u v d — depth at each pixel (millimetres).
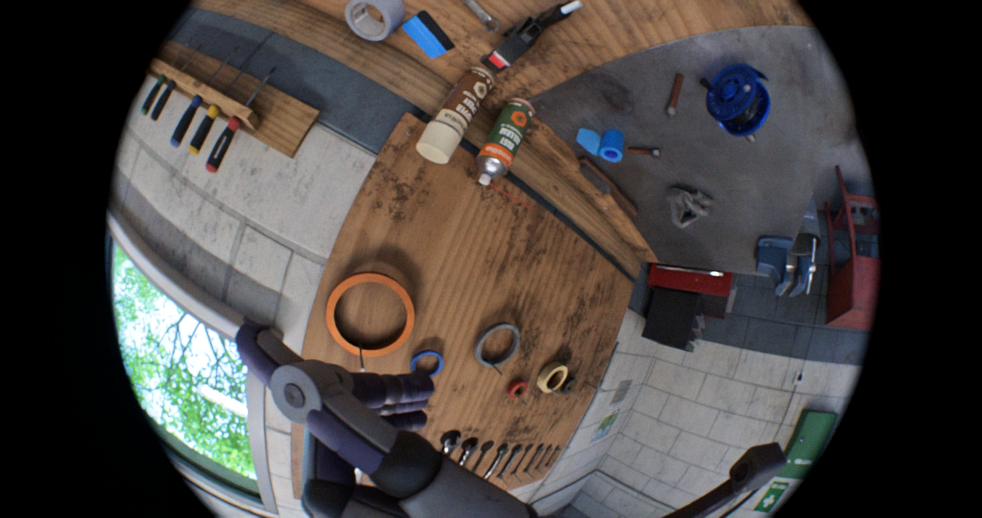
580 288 760
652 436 1152
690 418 1012
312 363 56
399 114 433
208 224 226
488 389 581
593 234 772
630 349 1150
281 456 269
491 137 432
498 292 576
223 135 190
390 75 385
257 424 253
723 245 551
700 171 376
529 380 665
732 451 595
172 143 109
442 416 507
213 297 230
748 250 482
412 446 51
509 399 627
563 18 205
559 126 480
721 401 893
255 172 282
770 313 845
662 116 319
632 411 1390
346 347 370
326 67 326
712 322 1222
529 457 726
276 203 316
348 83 361
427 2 256
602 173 561
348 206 398
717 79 182
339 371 78
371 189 402
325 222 376
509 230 581
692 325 864
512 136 431
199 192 204
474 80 385
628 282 975
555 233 672
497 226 561
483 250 545
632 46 230
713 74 185
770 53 81
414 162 443
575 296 748
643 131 377
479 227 535
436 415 498
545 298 668
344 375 78
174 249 165
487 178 439
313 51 298
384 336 429
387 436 50
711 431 826
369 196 401
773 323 797
